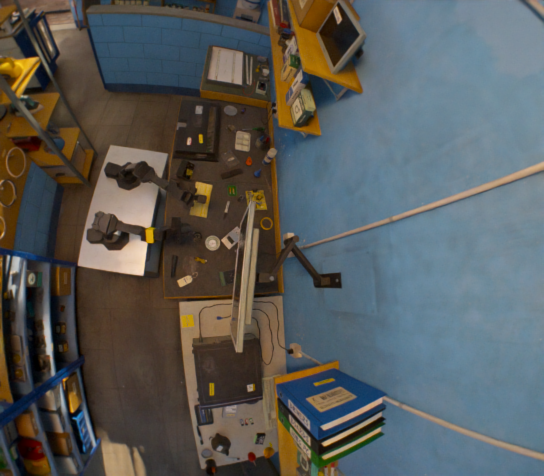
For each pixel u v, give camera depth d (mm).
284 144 1513
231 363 1094
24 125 863
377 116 701
